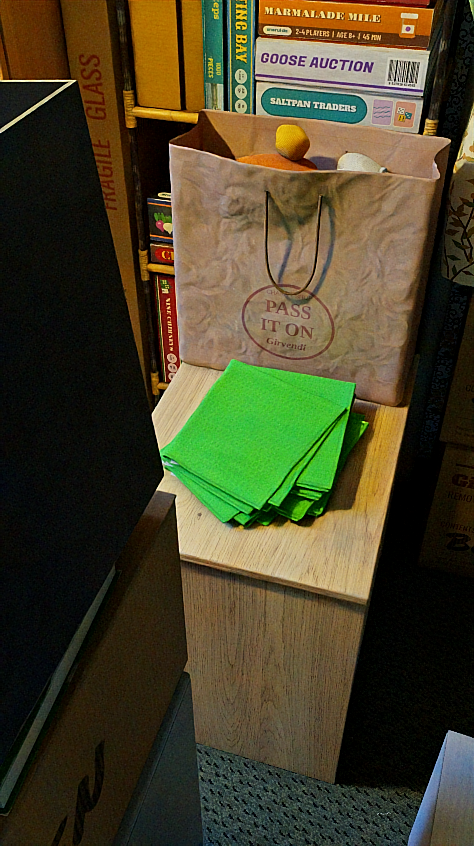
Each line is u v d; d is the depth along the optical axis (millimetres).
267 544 1147
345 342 1320
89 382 510
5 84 464
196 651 1314
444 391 1975
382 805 1449
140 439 598
